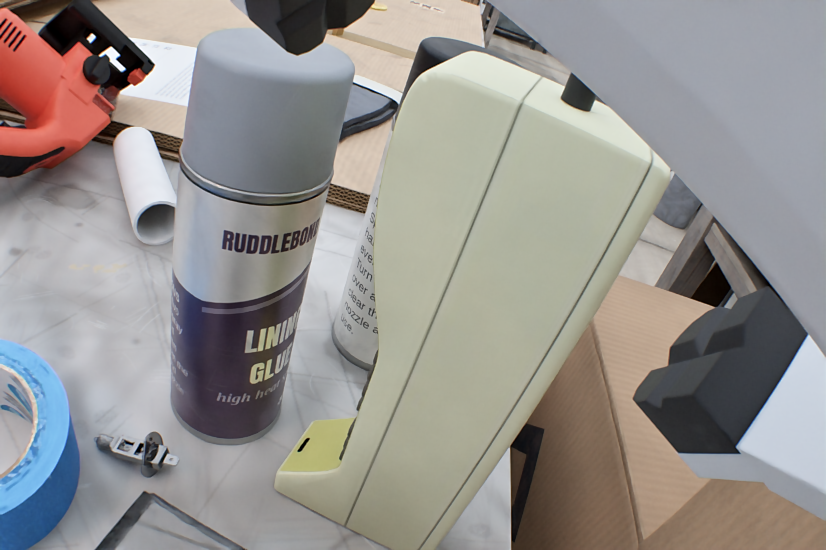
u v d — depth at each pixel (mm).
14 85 375
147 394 308
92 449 268
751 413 54
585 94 155
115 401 296
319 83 189
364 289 346
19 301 325
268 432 315
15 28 384
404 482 243
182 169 215
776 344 56
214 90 186
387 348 207
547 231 163
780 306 58
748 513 213
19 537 204
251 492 282
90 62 420
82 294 349
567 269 167
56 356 304
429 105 156
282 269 237
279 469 279
